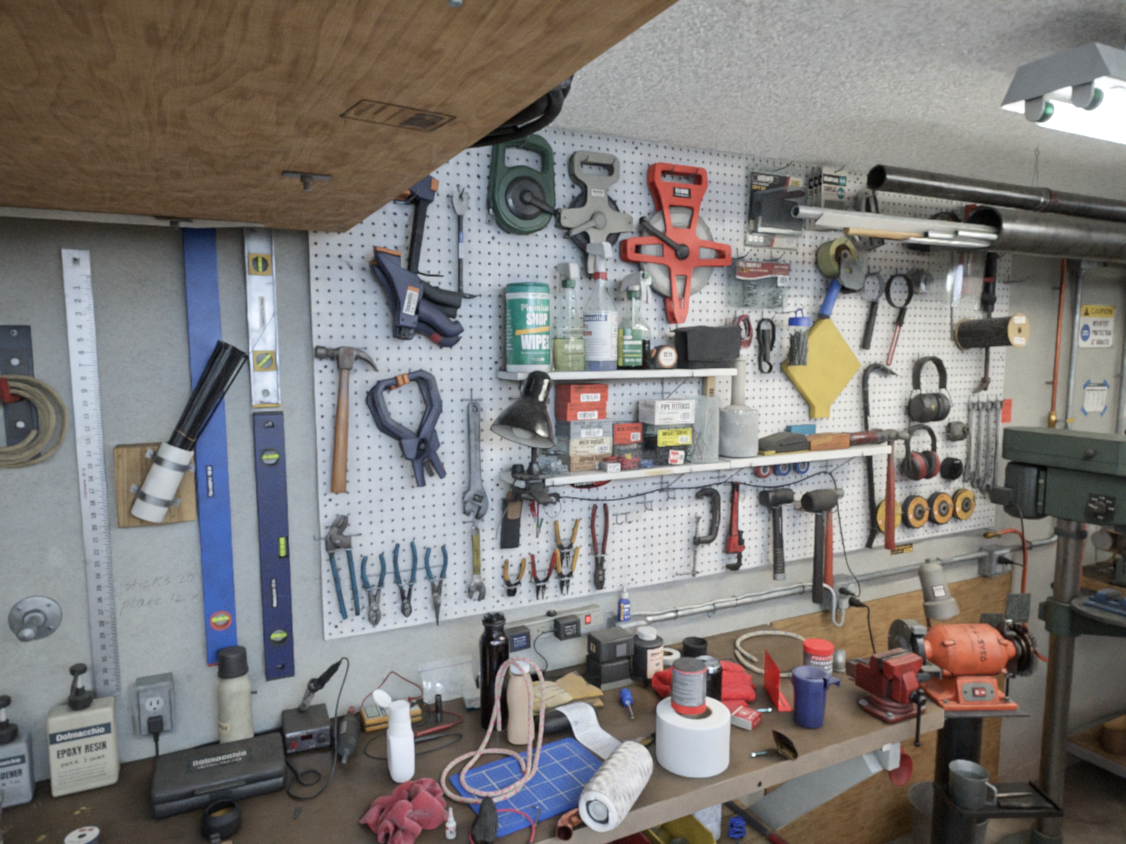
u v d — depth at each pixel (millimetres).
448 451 1819
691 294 2043
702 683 1579
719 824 2054
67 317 1459
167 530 1583
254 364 1609
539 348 1756
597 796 1342
